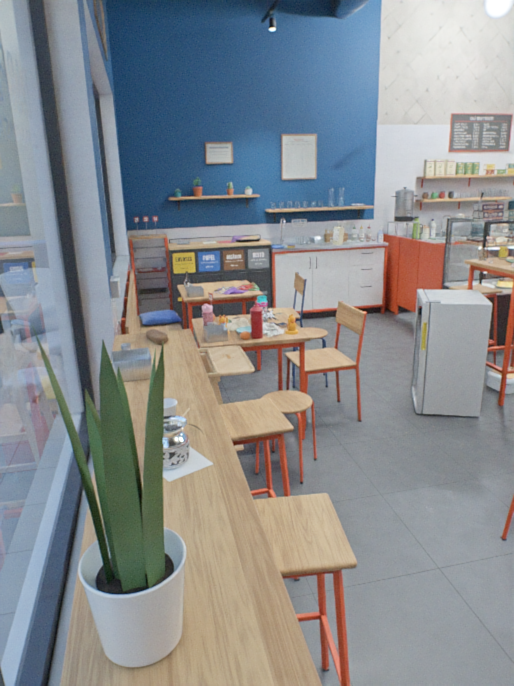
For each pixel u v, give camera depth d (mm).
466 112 6747
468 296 3714
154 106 5920
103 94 5156
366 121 6498
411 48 6357
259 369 4806
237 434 1993
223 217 6457
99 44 3506
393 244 6531
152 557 699
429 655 1875
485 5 5444
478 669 1813
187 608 810
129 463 636
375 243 6439
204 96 6005
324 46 6131
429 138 6740
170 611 702
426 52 6411
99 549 686
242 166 6329
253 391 4333
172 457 1191
